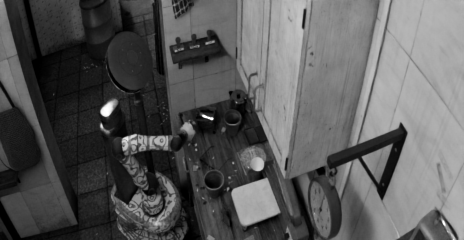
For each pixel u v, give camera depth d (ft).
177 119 7.611
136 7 15.449
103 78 12.376
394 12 3.184
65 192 8.009
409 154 3.312
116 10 13.675
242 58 5.448
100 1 11.945
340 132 4.325
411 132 3.236
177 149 6.228
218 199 6.413
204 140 7.266
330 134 4.270
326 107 3.968
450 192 2.743
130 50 5.997
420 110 3.051
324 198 3.431
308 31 3.295
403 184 3.471
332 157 3.120
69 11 12.826
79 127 10.866
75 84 12.179
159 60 8.046
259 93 4.870
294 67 3.618
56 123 10.952
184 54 6.737
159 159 10.179
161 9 6.574
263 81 4.628
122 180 6.990
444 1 2.477
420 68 2.959
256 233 6.004
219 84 7.898
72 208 8.415
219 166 6.874
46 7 12.286
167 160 10.167
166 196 7.432
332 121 4.146
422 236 2.732
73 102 11.588
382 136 3.283
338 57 3.606
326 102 3.922
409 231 3.276
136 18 14.853
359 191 4.412
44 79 12.384
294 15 3.440
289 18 3.566
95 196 9.290
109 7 12.392
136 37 6.201
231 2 6.882
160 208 7.138
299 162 4.347
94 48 12.685
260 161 6.543
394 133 3.310
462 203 2.588
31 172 7.233
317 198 3.594
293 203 5.722
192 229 8.835
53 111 11.302
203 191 6.511
